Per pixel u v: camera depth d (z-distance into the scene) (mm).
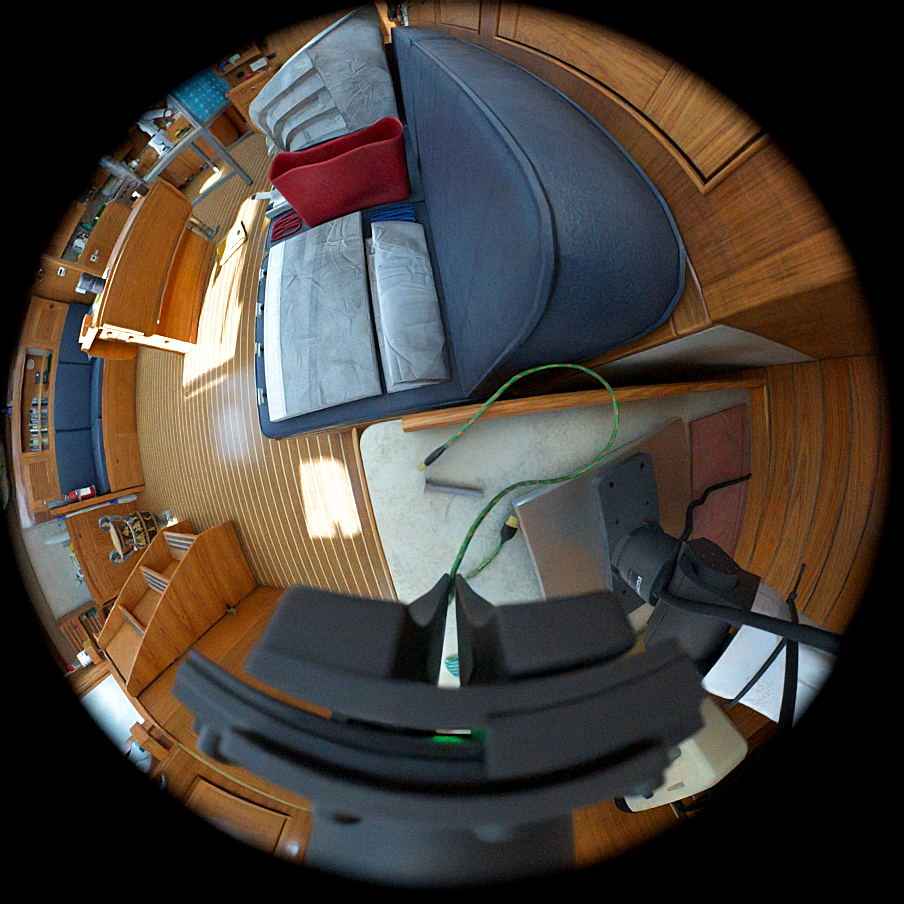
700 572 84
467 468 209
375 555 1002
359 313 431
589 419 203
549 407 170
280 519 999
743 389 192
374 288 452
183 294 732
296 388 447
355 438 208
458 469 210
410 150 406
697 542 112
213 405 953
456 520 214
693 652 60
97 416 559
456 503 212
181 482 1006
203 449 978
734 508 202
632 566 158
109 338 340
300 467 971
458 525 214
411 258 416
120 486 758
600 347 134
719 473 197
